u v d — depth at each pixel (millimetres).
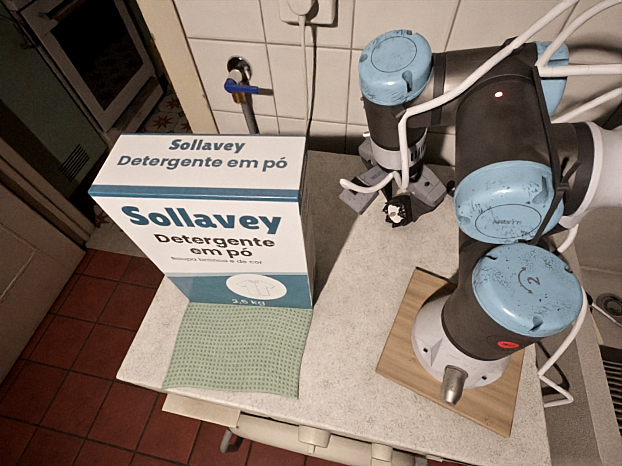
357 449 600
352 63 569
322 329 503
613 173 195
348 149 734
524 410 434
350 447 598
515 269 304
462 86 253
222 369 477
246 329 507
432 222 598
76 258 1550
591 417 419
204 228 341
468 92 264
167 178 309
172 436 1180
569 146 198
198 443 1165
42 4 1350
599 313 792
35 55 1392
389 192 560
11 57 1304
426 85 278
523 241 329
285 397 455
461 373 400
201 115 739
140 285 1506
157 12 565
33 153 1446
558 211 197
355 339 493
